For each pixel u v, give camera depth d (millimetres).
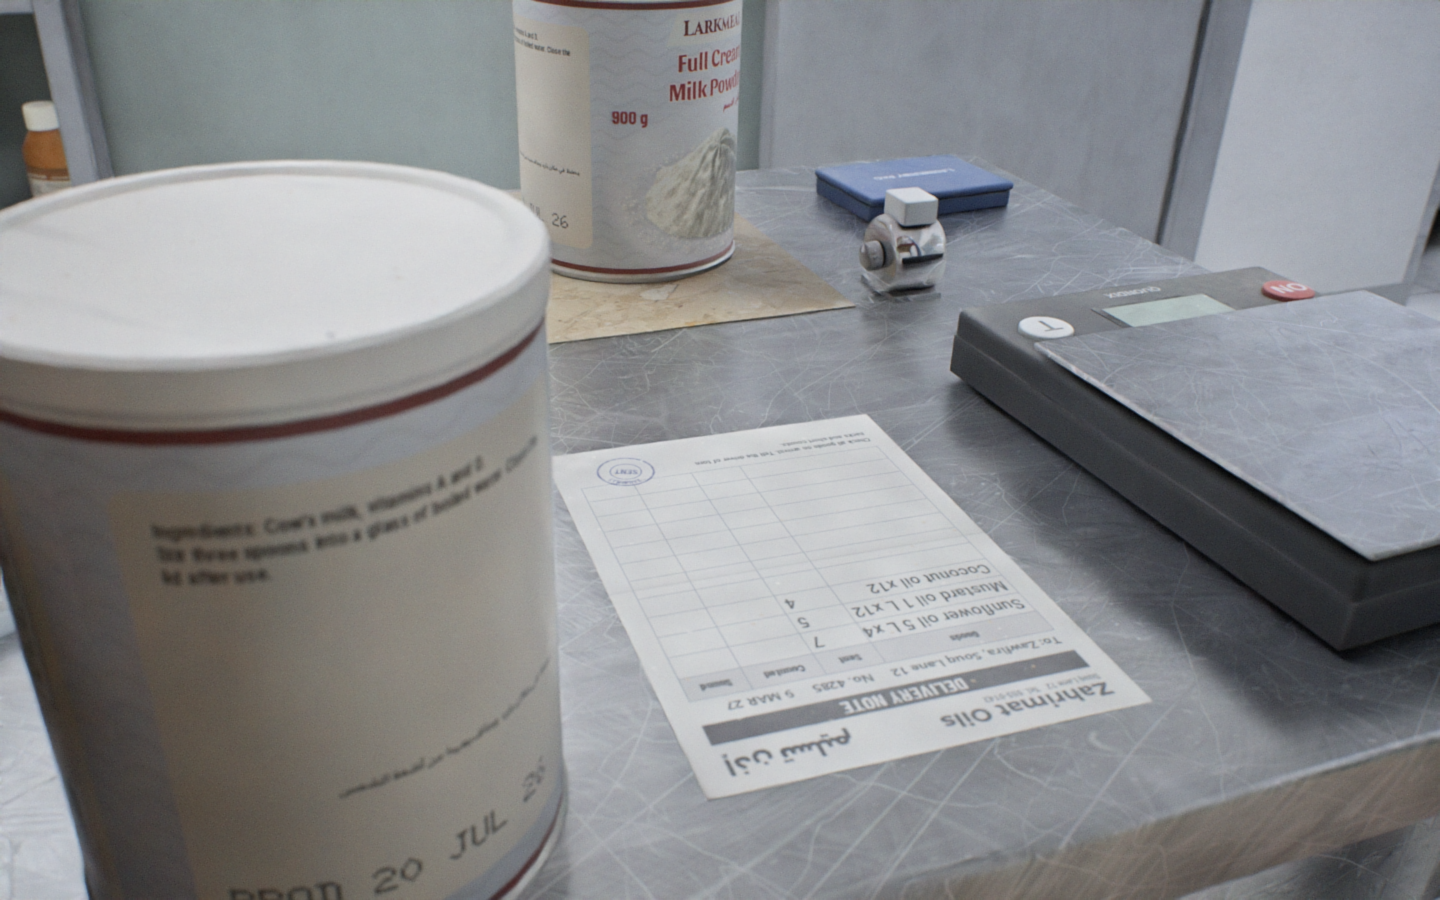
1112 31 2241
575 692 396
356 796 273
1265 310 576
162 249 271
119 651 250
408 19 1954
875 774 367
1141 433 489
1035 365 544
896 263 683
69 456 229
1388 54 2621
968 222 823
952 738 381
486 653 281
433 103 2025
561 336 641
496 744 295
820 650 417
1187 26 2306
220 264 264
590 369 609
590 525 483
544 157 693
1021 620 435
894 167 873
